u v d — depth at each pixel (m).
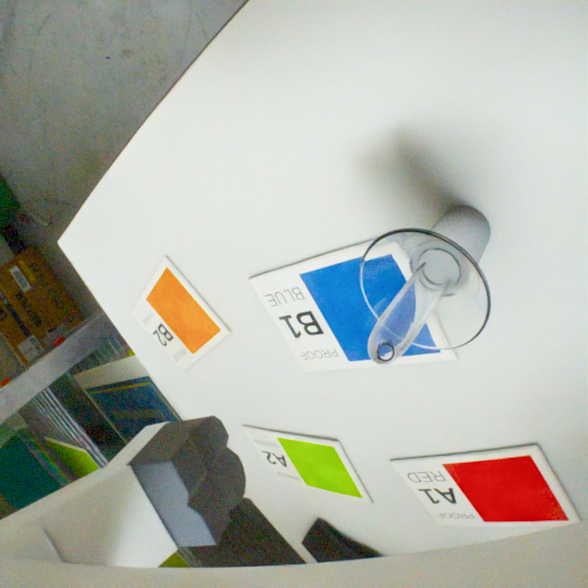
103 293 0.394
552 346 0.174
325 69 0.168
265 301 0.262
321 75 0.171
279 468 0.372
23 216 2.737
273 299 0.257
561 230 0.149
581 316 0.160
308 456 0.332
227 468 0.083
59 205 2.398
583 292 0.155
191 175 0.244
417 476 0.270
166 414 0.741
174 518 0.073
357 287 0.217
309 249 0.224
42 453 1.013
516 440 0.212
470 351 0.201
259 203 0.227
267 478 0.405
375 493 0.313
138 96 1.574
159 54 1.409
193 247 0.278
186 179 0.249
